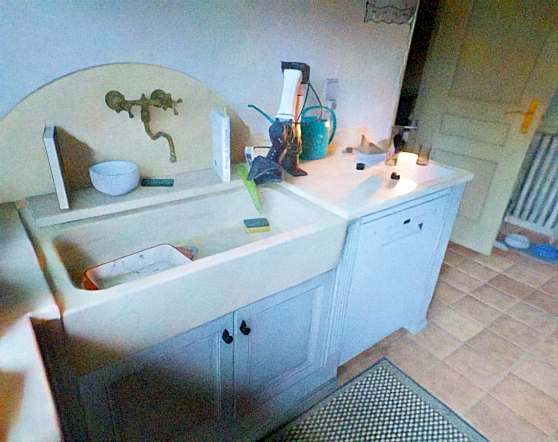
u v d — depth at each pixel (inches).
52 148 42.68
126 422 42.85
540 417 67.60
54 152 42.92
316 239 48.29
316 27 66.44
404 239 65.08
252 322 49.33
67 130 48.34
